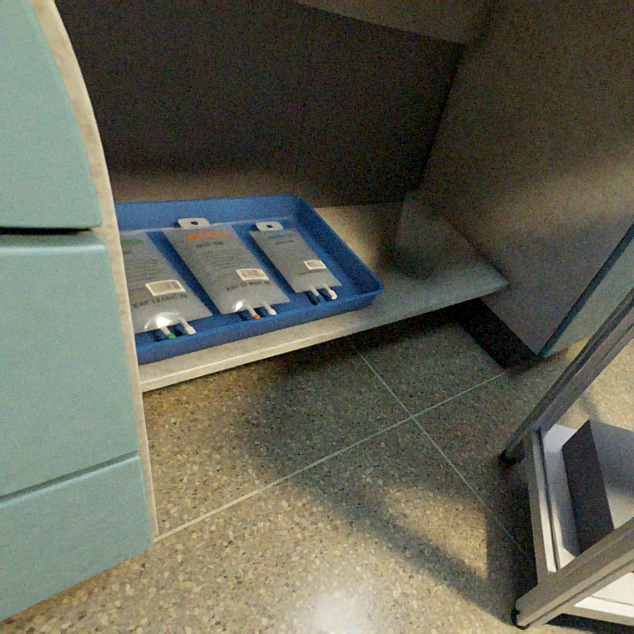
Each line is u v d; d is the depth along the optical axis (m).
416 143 1.217
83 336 0.337
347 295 0.932
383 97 1.060
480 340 1.350
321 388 1.048
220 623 0.708
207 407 0.921
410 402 1.118
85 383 0.367
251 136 0.934
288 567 0.789
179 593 0.713
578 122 0.967
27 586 0.517
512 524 1.003
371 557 0.849
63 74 0.257
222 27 0.789
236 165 0.956
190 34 0.772
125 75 0.760
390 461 0.991
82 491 0.455
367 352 1.172
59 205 0.273
